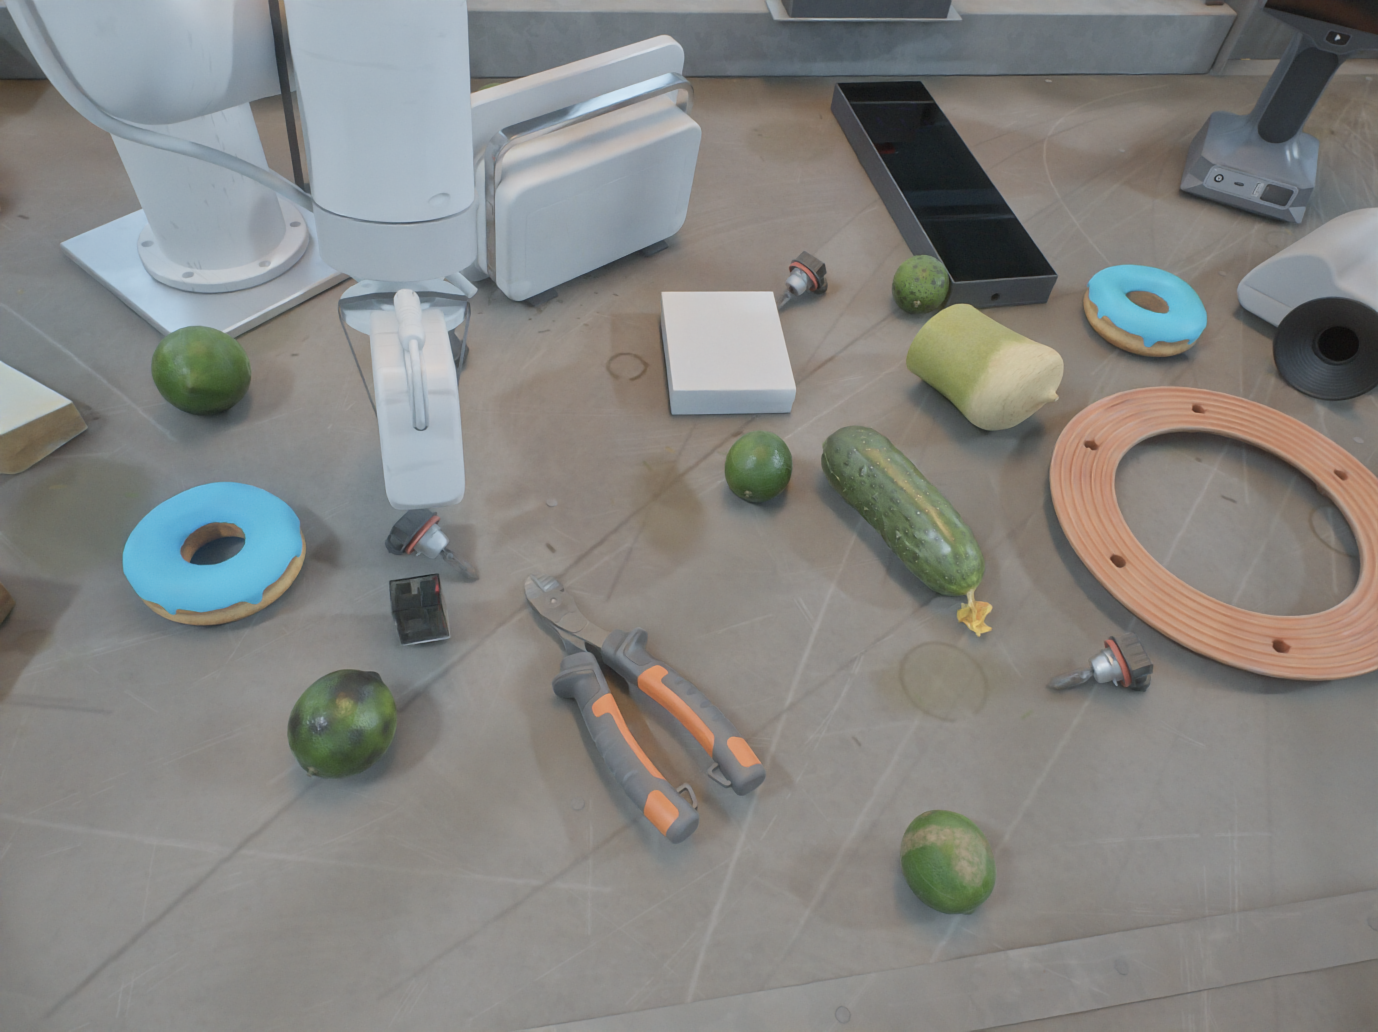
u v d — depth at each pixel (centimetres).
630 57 70.0
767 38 99.8
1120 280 78.7
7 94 89.5
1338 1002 46.6
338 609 56.6
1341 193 96.6
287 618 56.0
